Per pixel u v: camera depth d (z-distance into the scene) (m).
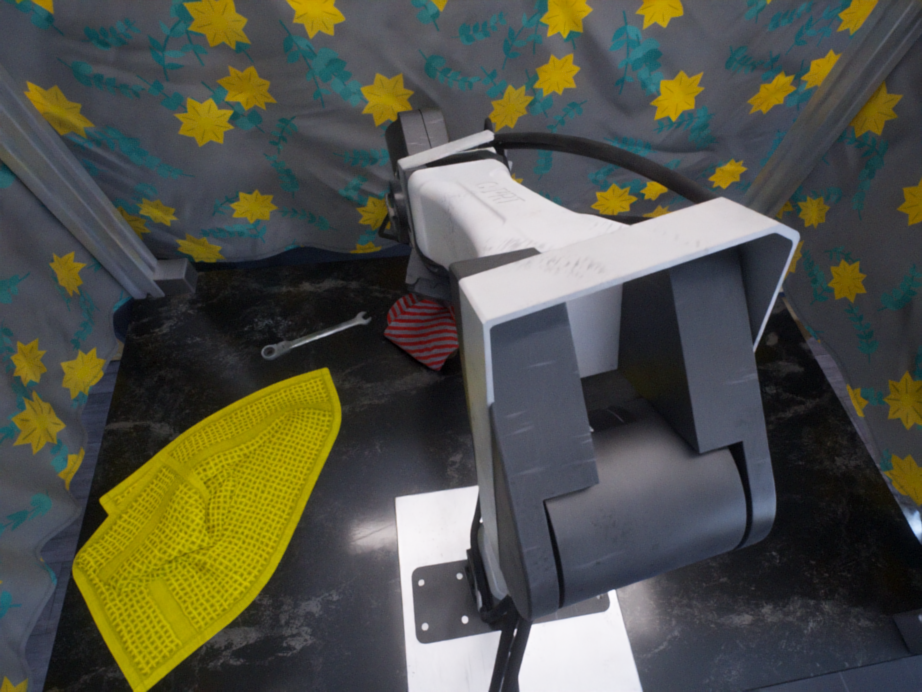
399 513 0.537
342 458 0.579
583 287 0.126
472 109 0.553
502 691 0.219
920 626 0.494
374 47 0.494
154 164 0.564
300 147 0.578
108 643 0.474
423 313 0.636
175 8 0.440
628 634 0.503
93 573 0.503
